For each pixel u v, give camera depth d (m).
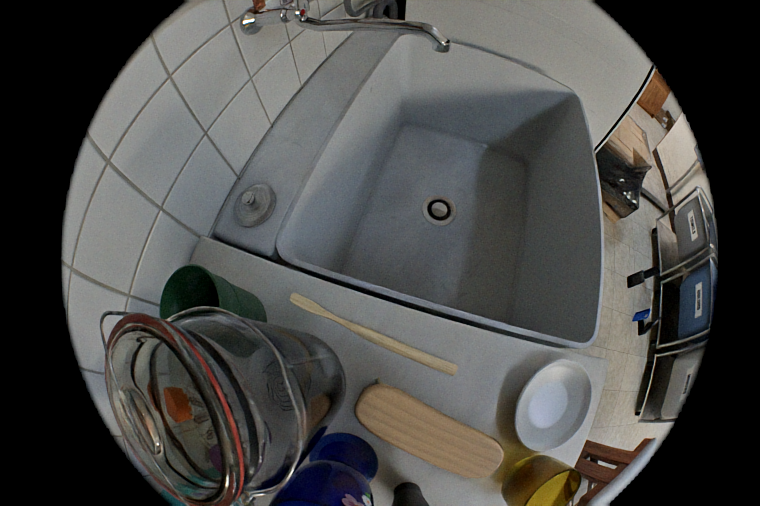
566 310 0.401
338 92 0.427
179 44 0.144
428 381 0.275
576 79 0.497
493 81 0.558
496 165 0.750
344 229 0.588
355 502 0.126
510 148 0.745
